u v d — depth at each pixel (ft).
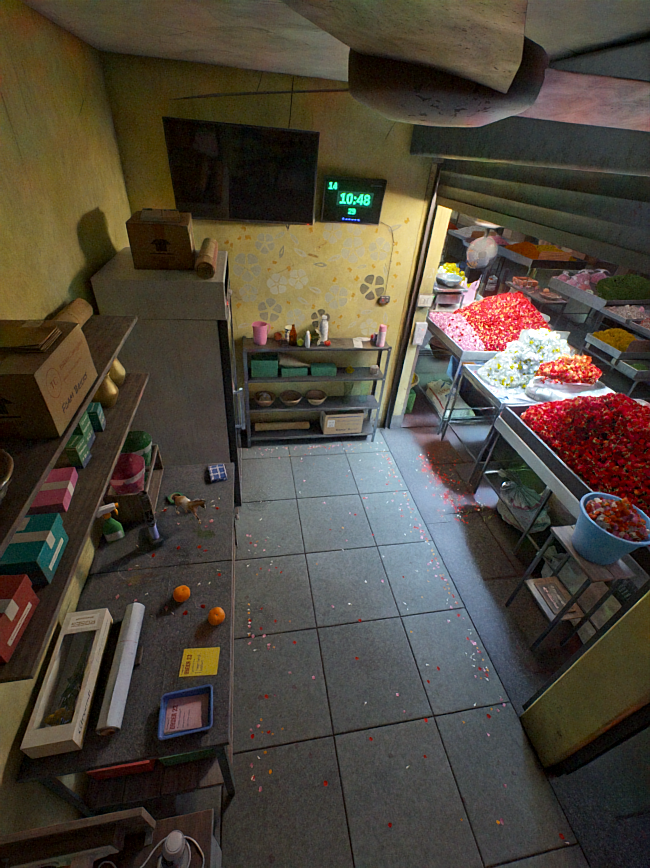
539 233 6.300
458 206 8.635
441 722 6.831
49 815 4.526
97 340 5.141
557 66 4.753
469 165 8.224
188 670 4.843
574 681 5.687
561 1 3.306
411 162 9.210
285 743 6.433
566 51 4.692
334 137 8.669
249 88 7.942
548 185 6.107
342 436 13.415
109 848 3.373
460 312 14.135
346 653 7.649
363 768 6.243
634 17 3.501
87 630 4.801
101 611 5.002
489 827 5.797
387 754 6.411
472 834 5.726
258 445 12.679
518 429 9.372
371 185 9.182
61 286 5.380
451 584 9.062
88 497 4.229
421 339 11.955
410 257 10.536
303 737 6.513
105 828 3.408
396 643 7.877
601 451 7.681
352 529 10.159
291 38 5.230
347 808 5.851
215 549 6.298
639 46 3.776
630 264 4.832
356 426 12.813
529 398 10.831
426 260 10.528
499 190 7.299
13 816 3.889
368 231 9.961
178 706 4.514
